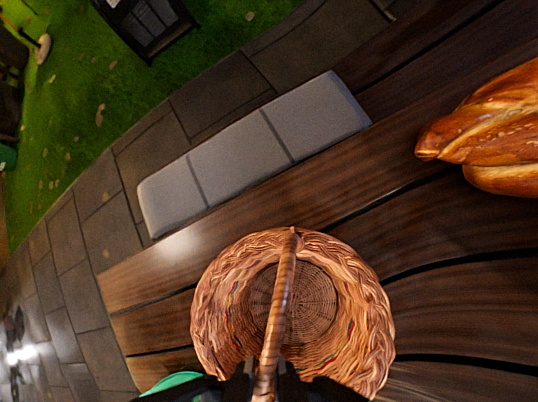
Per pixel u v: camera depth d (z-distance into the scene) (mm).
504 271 256
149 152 1554
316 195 380
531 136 217
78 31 2306
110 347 1720
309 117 638
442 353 276
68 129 2137
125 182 1658
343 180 355
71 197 2019
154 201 914
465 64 474
